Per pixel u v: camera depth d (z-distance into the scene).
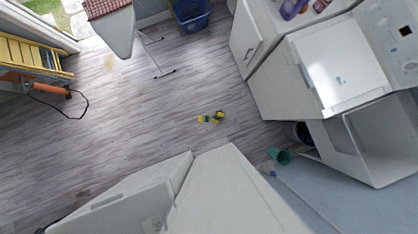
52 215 1.518
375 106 0.868
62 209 1.524
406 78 0.657
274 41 0.831
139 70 1.679
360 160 0.730
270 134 1.597
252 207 0.443
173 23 1.739
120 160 1.574
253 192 0.518
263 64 1.102
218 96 1.643
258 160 1.568
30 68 1.309
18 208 1.527
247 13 0.941
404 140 0.792
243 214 0.429
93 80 1.669
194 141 1.592
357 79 0.690
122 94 1.651
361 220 0.615
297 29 0.788
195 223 0.473
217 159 1.130
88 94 1.652
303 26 0.784
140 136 1.600
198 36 1.720
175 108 1.631
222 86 1.655
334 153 0.897
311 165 1.172
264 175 1.307
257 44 0.964
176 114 1.624
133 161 1.573
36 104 1.643
